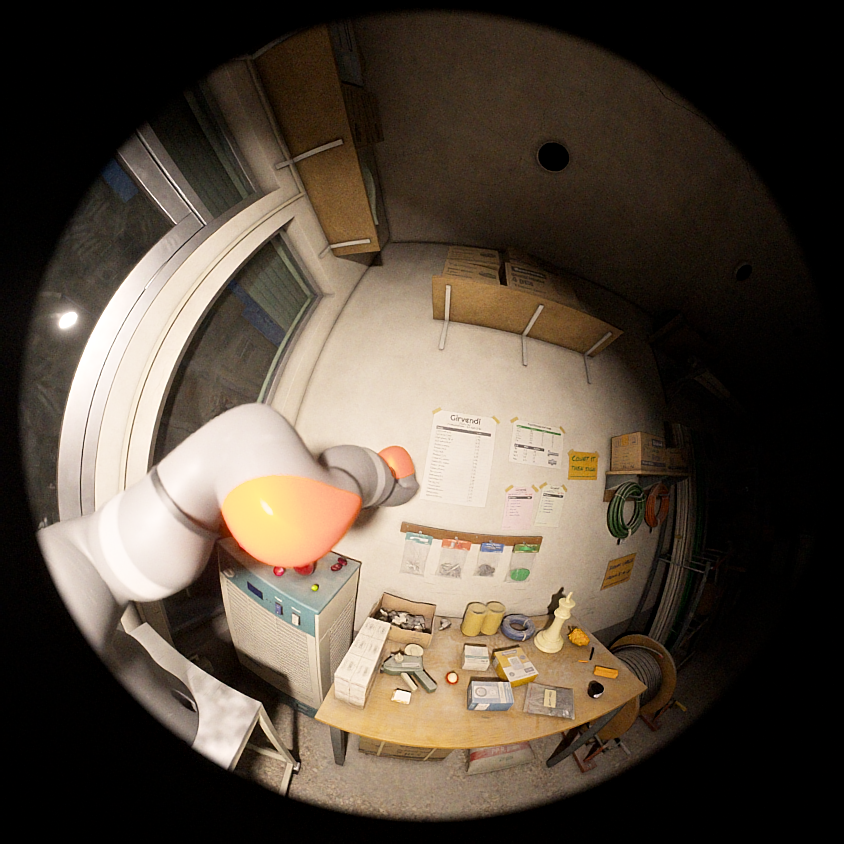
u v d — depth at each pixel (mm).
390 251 1306
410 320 1054
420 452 856
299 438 202
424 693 190
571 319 757
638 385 897
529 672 219
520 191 737
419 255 1262
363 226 646
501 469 820
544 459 818
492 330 1017
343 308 1120
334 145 219
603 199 499
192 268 194
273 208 332
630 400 872
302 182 352
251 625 253
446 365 964
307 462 181
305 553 128
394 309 1086
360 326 1062
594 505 731
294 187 341
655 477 607
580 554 663
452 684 228
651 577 485
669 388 822
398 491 425
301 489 151
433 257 1245
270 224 368
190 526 79
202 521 99
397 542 748
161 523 52
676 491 656
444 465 835
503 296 773
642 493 575
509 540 712
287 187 315
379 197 919
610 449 803
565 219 817
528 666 246
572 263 1183
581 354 966
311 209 498
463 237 1296
